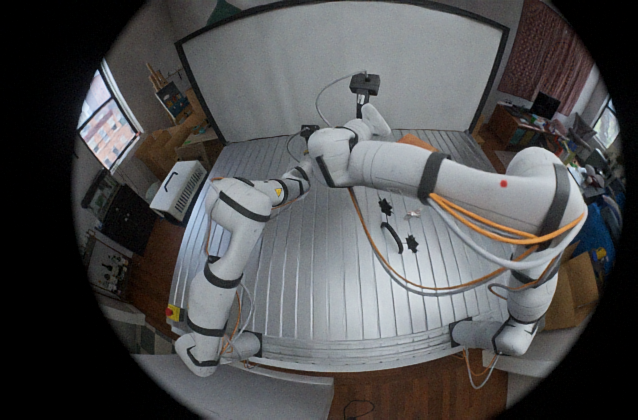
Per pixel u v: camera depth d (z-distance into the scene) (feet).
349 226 2.551
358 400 2.240
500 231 0.429
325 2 1.834
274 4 1.698
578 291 1.753
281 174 3.199
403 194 0.727
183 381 0.988
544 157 0.391
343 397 2.313
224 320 0.800
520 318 0.557
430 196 0.574
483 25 1.866
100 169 2.562
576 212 0.252
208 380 1.392
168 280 3.771
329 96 3.256
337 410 2.061
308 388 2.101
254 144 3.807
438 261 2.162
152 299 3.205
